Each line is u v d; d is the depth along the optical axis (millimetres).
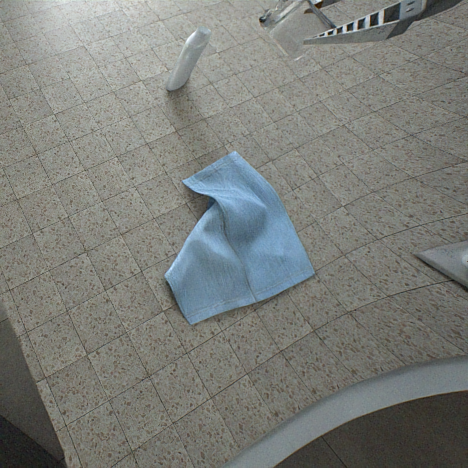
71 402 592
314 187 794
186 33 969
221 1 1037
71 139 806
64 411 586
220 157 810
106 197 752
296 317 672
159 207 750
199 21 993
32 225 716
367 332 673
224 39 970
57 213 730
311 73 939
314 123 870
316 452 1342
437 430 1422
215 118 855
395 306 697
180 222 739
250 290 684
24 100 842
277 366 635
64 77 879
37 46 915
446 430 1427
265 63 943
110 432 577
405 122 879
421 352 670
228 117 859
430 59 954
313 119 875
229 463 577
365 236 751
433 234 762
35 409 1318
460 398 1469
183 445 577
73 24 956
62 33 939
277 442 595
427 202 792
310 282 702
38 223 718
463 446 1418
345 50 975
